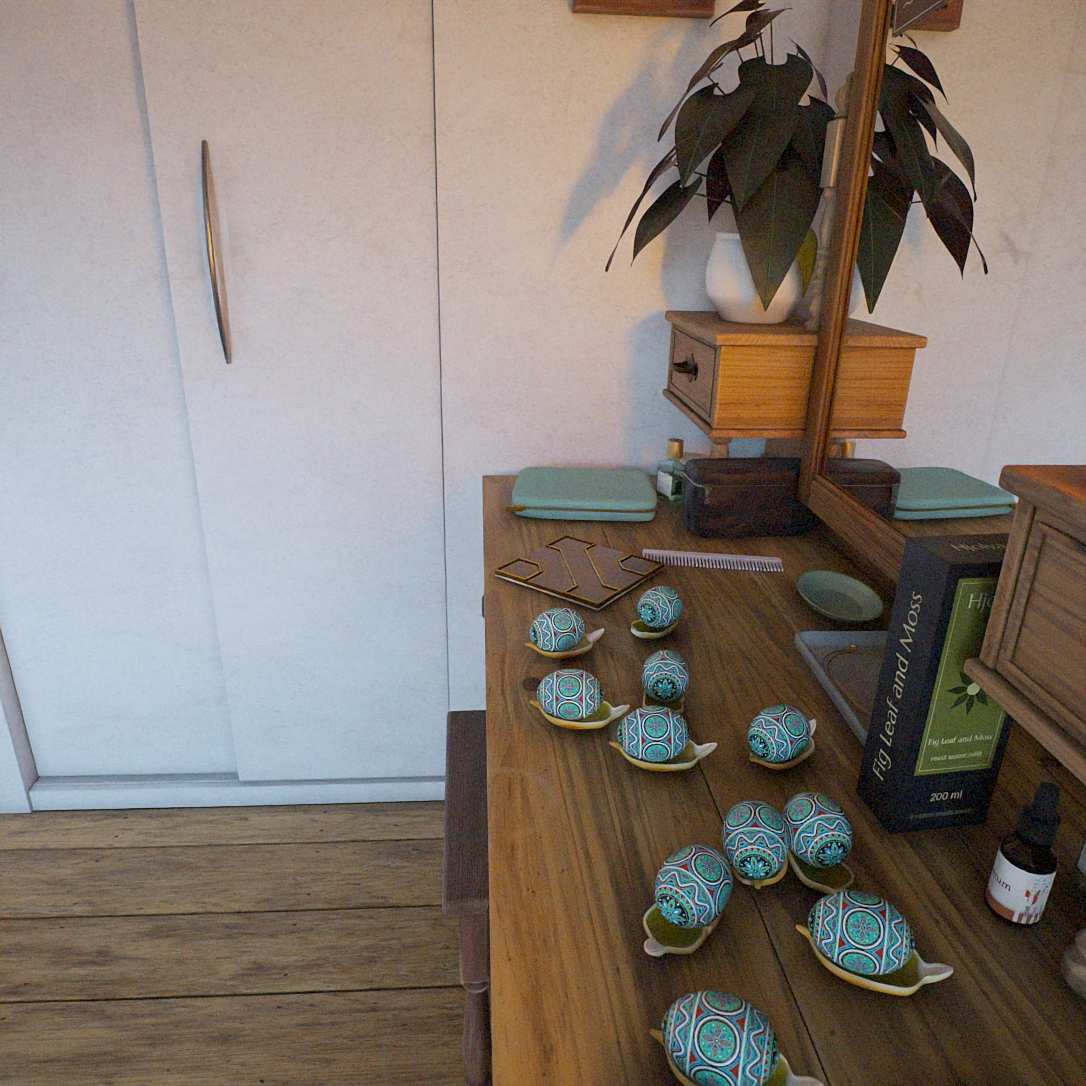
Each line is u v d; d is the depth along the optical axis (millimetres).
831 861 511
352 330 1341
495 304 1331
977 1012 440
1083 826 583
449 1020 1215
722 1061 372
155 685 1587
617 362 1381
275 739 1617
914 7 790
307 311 1325
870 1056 416
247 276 1298
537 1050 416
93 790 1617
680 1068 387
